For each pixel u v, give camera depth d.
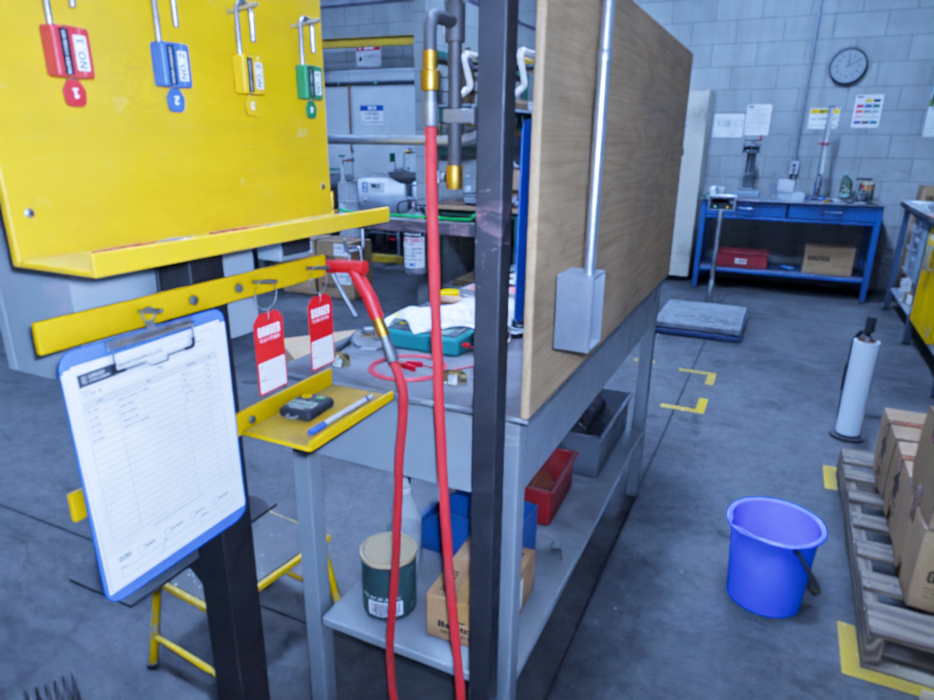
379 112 8.010
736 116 6.359
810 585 1.991
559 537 1.808
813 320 5.199
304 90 0.913
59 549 2.233
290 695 1.657
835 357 4.307
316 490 1.416
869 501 2.350
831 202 5.698
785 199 5.910
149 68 0.727
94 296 0.796
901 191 5.960
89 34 0.661
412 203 5.085
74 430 0.703
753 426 3.250
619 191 1.448
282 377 0.989
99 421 0.727
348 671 1.733
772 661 1.781
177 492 0.842
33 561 2.169
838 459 2.782
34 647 1.806
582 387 1.529
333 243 5.620
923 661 1.767
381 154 8.164
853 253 5.803
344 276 5.671
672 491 2.639
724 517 2.460
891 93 5.790
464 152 5.517
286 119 0.933
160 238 0.772
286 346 4.022
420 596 1.570
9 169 0.612
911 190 5.925
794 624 1.918
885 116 5.855
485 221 0.971
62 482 2.664
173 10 0.713
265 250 1.148
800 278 6.518
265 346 0.945
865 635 1.769
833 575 2.137
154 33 0.726
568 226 1.137
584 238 1.243
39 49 0.621
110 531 0.760
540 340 1.088
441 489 1.070
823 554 2.246
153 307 0.790
